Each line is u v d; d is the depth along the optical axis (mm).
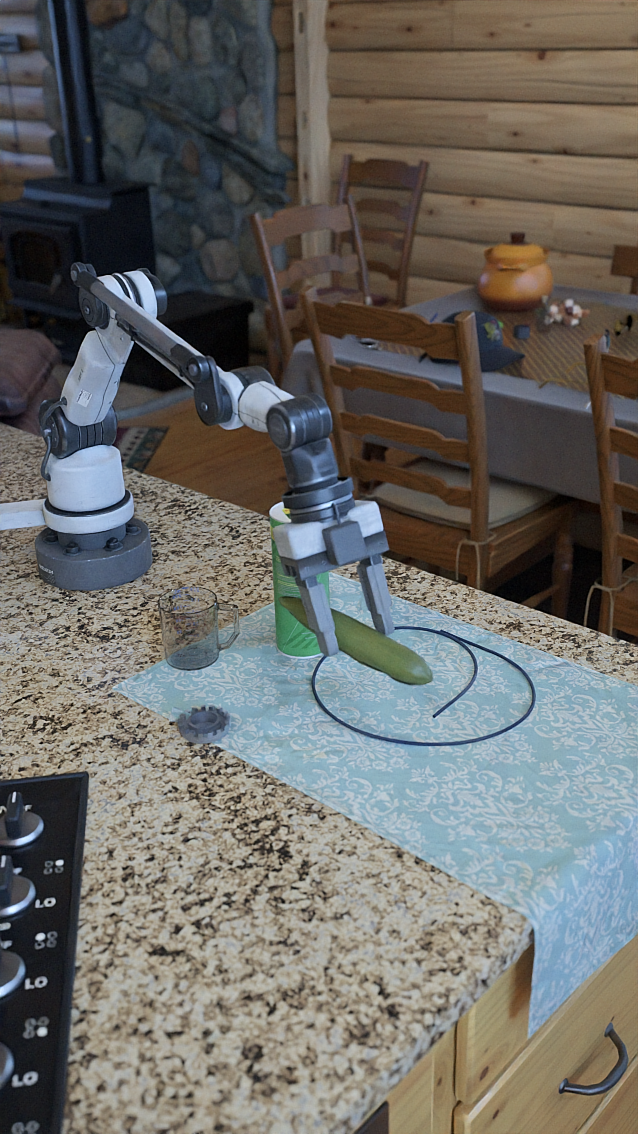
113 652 1374
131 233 5368
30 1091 808
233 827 1073
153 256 5502
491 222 4618
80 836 1054
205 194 5574
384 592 1102
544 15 4172
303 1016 870
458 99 4559
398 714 1235
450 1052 1012
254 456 4561
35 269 5718
